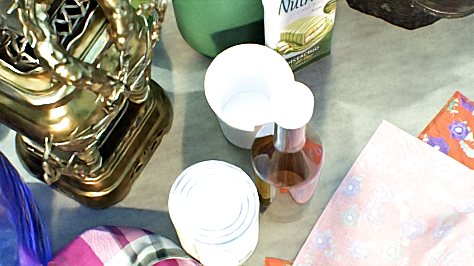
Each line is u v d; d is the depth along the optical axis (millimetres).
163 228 838
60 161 707
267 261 823
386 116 870
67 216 845
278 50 803
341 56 895
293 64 844
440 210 832
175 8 854
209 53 884
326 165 855
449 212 829
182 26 870
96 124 684
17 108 673
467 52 892
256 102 871
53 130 671
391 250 819
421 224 828
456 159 851
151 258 792
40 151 804
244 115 867
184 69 895
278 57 796
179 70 895
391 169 849
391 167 850
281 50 805
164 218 841
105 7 627
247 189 745
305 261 817
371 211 835
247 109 869
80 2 621
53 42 598
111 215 844
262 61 820
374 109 873
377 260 817
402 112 871
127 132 805
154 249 798
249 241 768
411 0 823
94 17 637
